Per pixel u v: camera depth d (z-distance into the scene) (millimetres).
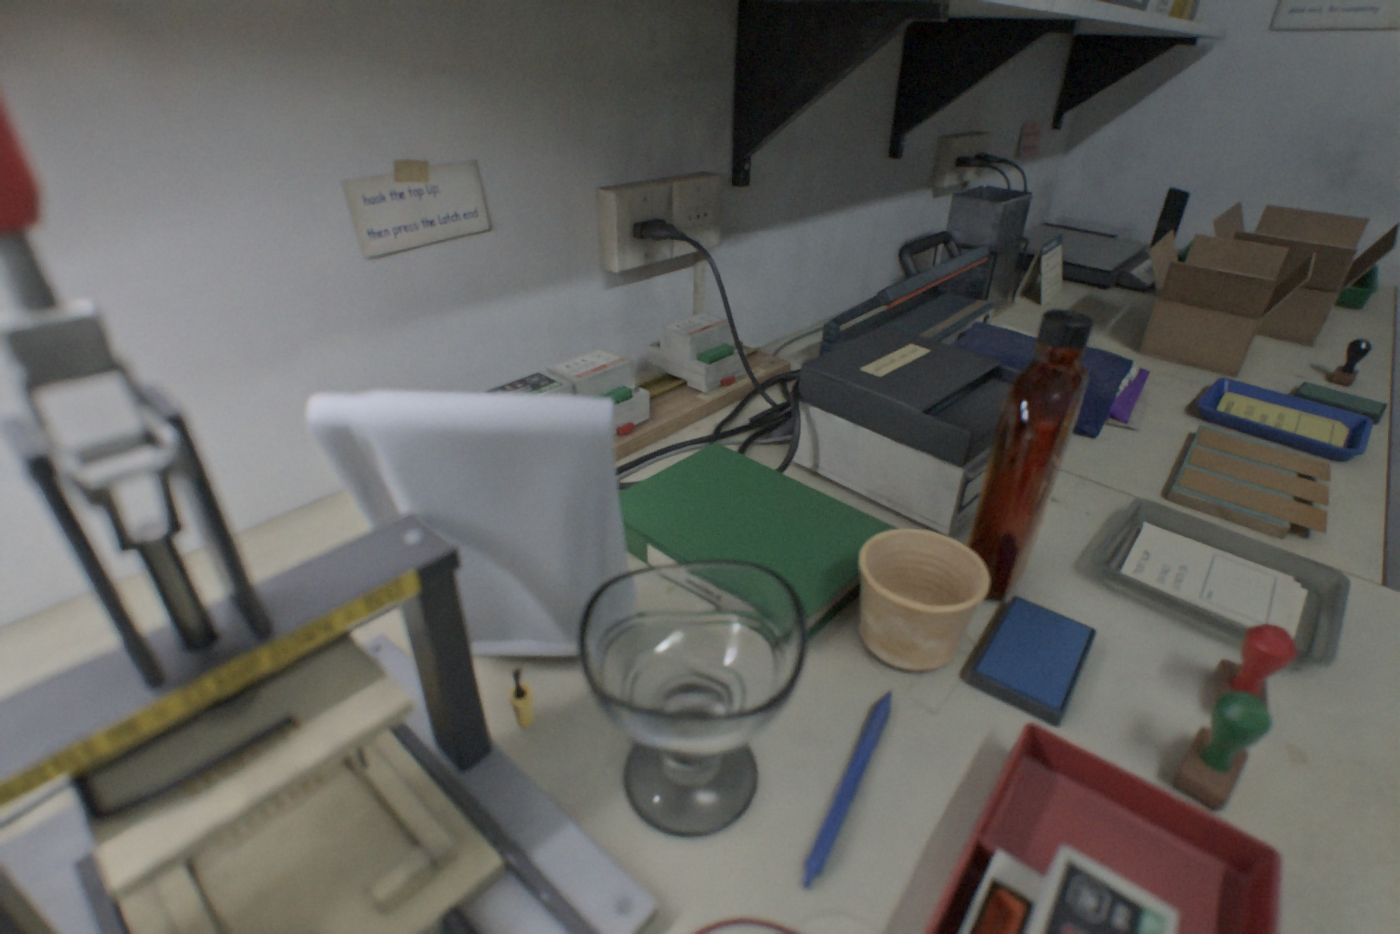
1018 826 377
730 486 614
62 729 228
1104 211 1828
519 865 333
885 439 606
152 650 258
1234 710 378
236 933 301
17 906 243
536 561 381
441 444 317
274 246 527
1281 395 936
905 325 1032
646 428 714
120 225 455
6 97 399
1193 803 396
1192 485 737
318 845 334
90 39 416
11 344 195
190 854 234
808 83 768
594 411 315
